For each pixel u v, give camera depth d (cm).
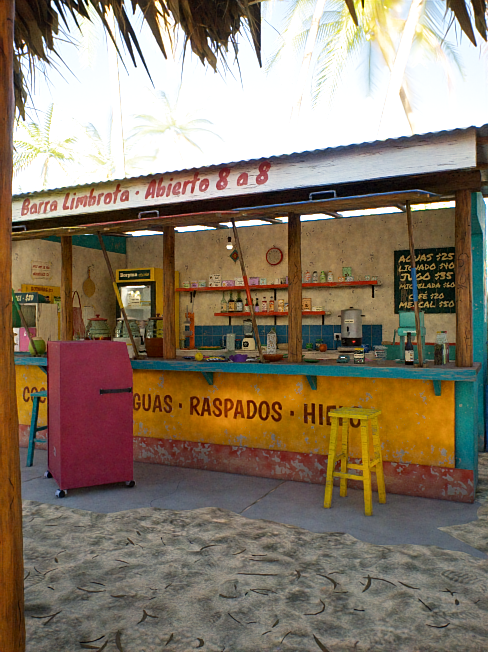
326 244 661.9
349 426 401.8
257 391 433.5
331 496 359.3
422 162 333.0
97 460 391.1
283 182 371.9
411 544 298.0
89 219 503.5
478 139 333.7
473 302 512.4
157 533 317.9
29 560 281.9
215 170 394.5
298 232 421.2
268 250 689.9
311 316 670.4
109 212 524.5
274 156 368.7
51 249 661.0
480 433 510.2
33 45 193.6
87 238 718.0
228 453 443.5
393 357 628.1
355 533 314.2
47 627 219.2
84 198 446.6
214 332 727.7
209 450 451.1
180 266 751.1
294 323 419.7
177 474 440.1
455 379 352.7
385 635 212.1
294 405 420.2
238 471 439.7
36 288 637.4
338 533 314.1
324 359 454.0
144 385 480.3
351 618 224.8
